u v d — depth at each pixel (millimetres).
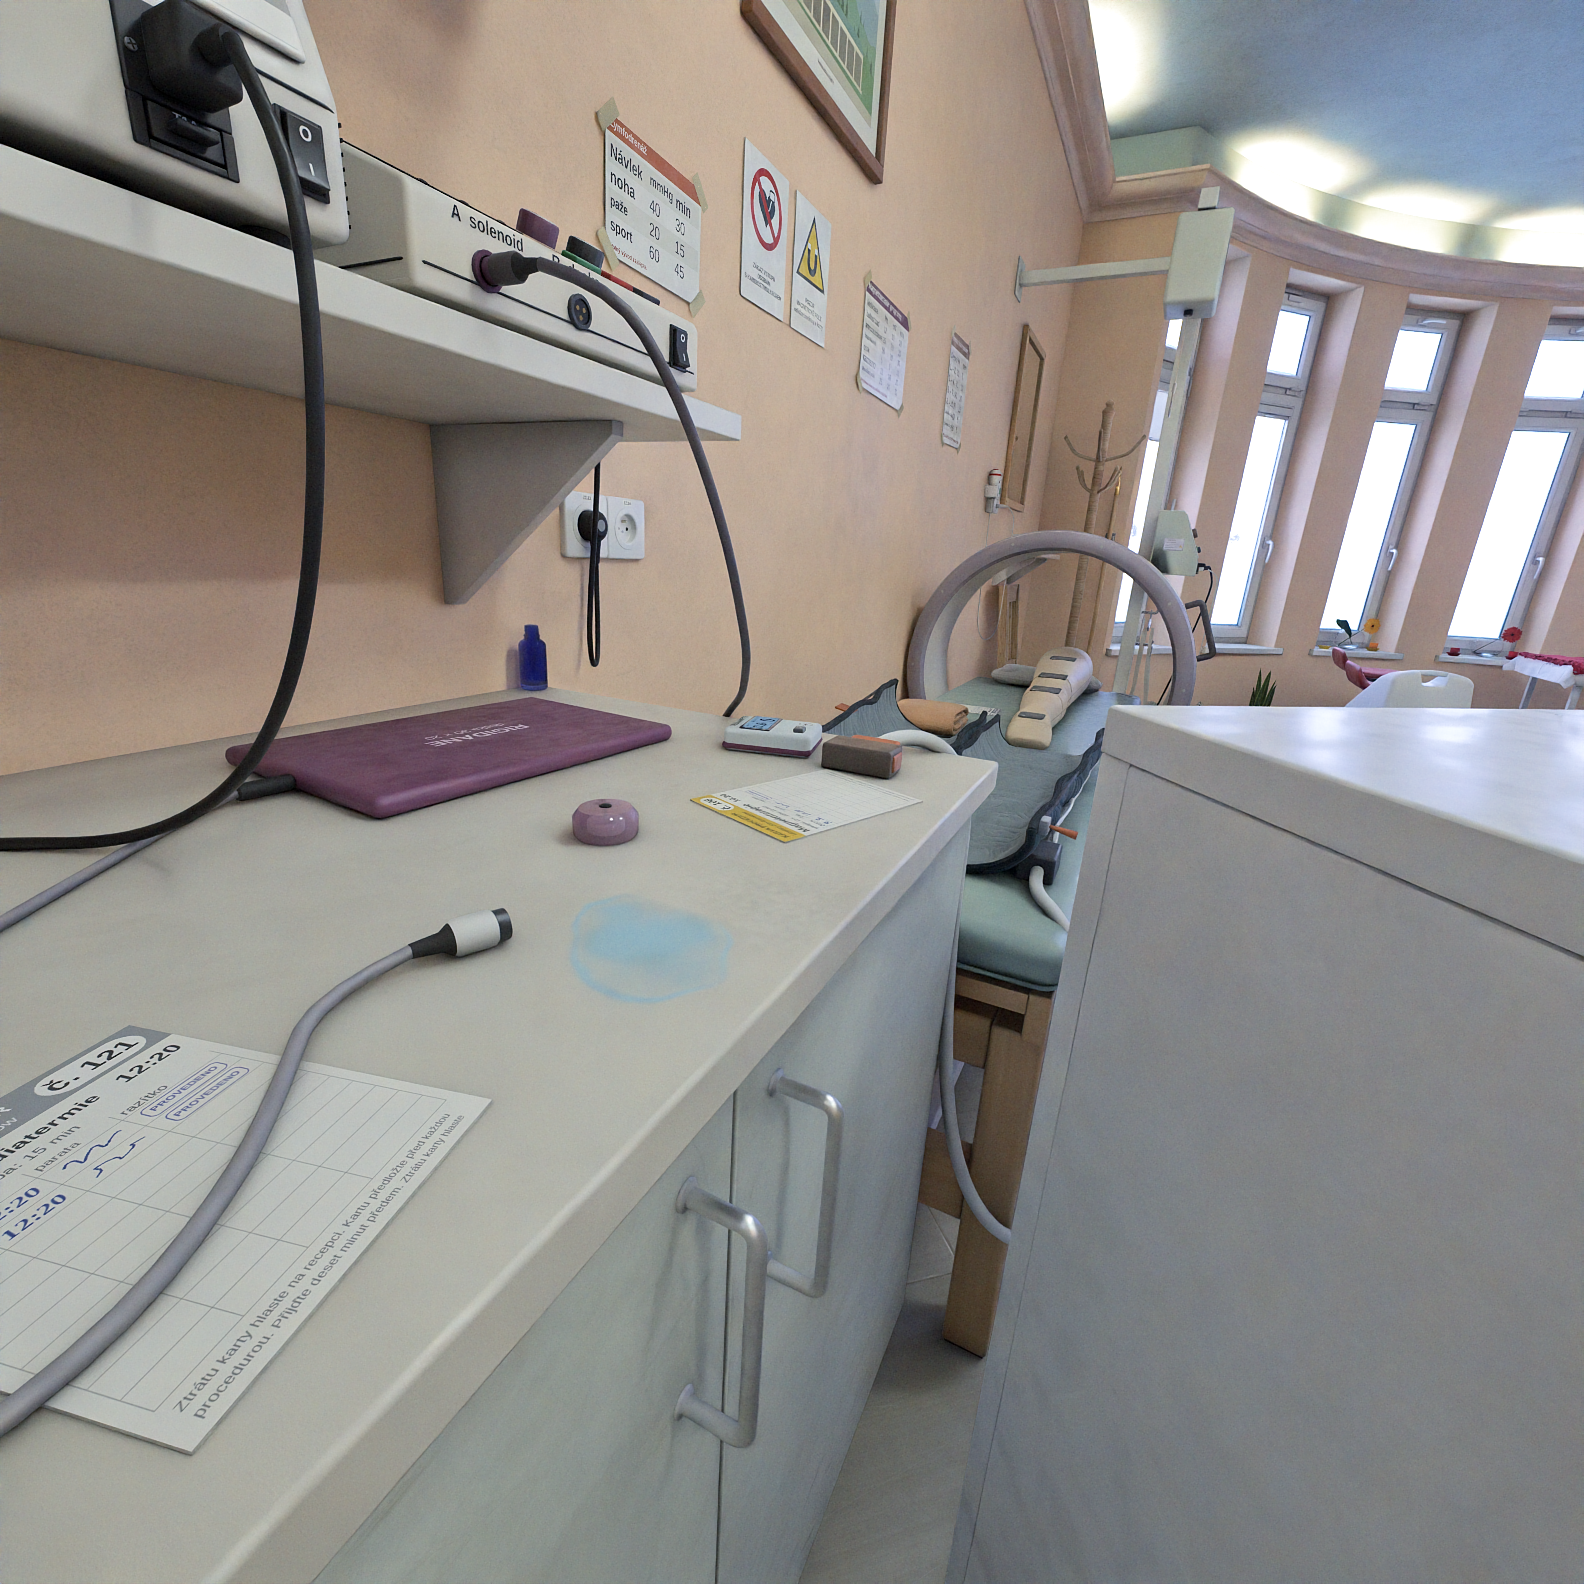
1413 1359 256
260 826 463
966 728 1423
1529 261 4134
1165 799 366
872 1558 779
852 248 1524
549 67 816
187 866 404
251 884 388
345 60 638
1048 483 3943
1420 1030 252
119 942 329
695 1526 408
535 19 791
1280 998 304
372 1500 163
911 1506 824
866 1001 523
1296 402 4368
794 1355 525
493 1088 255
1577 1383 212
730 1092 294
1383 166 3555
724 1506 447
